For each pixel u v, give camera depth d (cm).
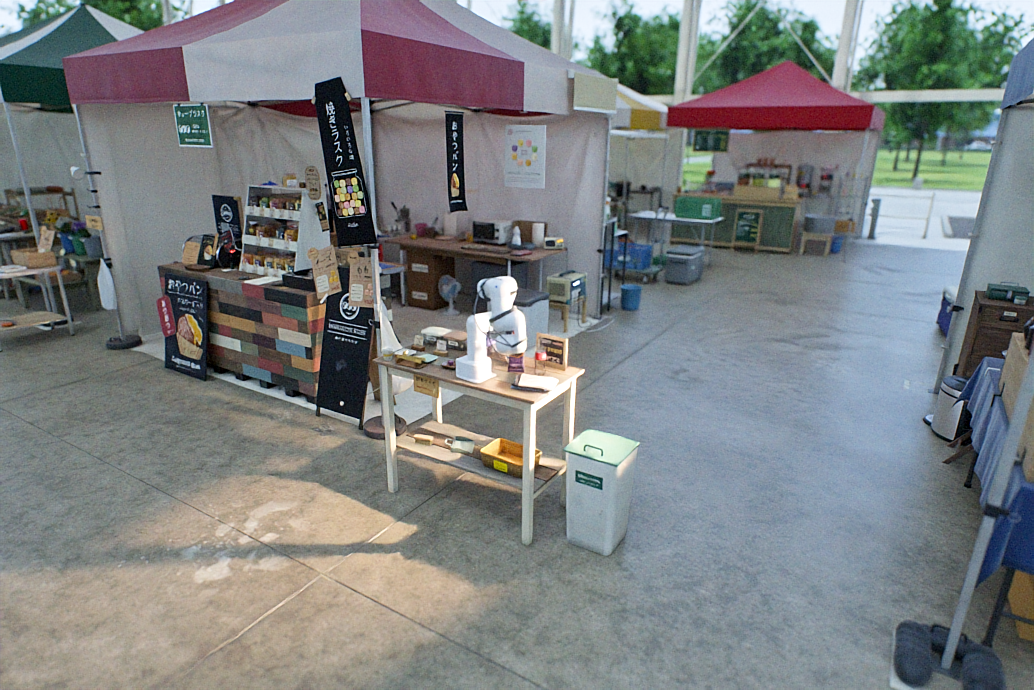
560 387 271.1
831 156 1200.3
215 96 381.7
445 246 618.6
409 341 554.7
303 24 369.0
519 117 624.2
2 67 520.6
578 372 285.1
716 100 1024.8
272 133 617.0
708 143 1021.2
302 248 435.1
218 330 456.7
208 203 583.3
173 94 403.0
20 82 532.6
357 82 321.1
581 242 624.6
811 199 1238.0
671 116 1038.8
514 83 431.7
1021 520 201.8
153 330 560.4
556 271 648.0
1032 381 182.2
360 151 719.4
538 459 291.8
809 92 977.6
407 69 343.0
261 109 607.4
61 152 830.1
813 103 936.4
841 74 1201.2
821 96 954.5
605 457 260.4
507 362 296.4
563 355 283.0
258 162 609.8
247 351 444.4
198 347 458.0
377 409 415.8
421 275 649.0
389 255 765.6
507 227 630.6
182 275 462.2
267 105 616.0
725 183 1261.3
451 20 474.6
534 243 609.9
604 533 269.2
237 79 367.2
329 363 396.2
